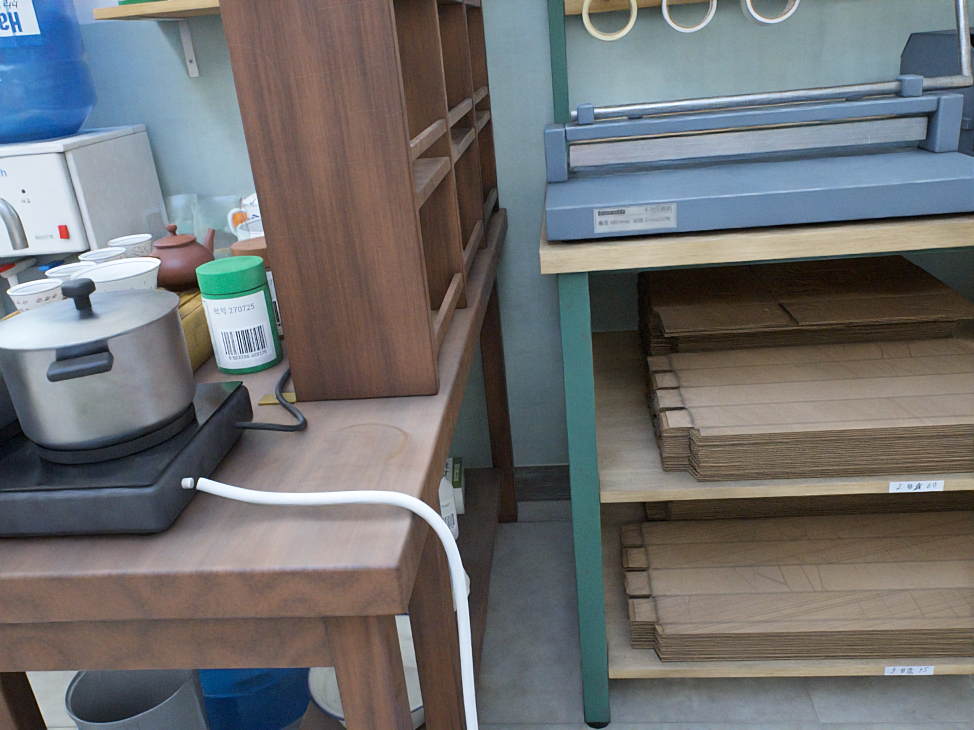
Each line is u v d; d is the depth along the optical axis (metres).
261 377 0.929
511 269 1.778
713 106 1.146
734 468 1.155
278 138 0.751
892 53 1.559
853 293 1.426
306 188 0.767
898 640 1.239
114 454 0.650
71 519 0.625
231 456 0.751
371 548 0.593
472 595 1.436
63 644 0.674
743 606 1.307
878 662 1.246
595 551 1.203
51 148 1.407
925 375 1.248
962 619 1.236
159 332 0.652
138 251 1.214
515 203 1.723
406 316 0.806
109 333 0.617
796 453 1.137
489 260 1.321
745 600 1.320
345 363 0.831
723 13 1.556
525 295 1.797
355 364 0.830
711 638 1.266
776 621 1.269
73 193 1.452
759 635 1.254
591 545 1.200
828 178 1.029
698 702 1.360
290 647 0.656
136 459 0.650
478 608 1.402
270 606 0.594
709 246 1.002
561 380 1.866
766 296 1.453
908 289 1.419
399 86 0.727
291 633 0.650
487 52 1.616
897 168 1.048
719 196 0.994
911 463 1.130
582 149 1.178
